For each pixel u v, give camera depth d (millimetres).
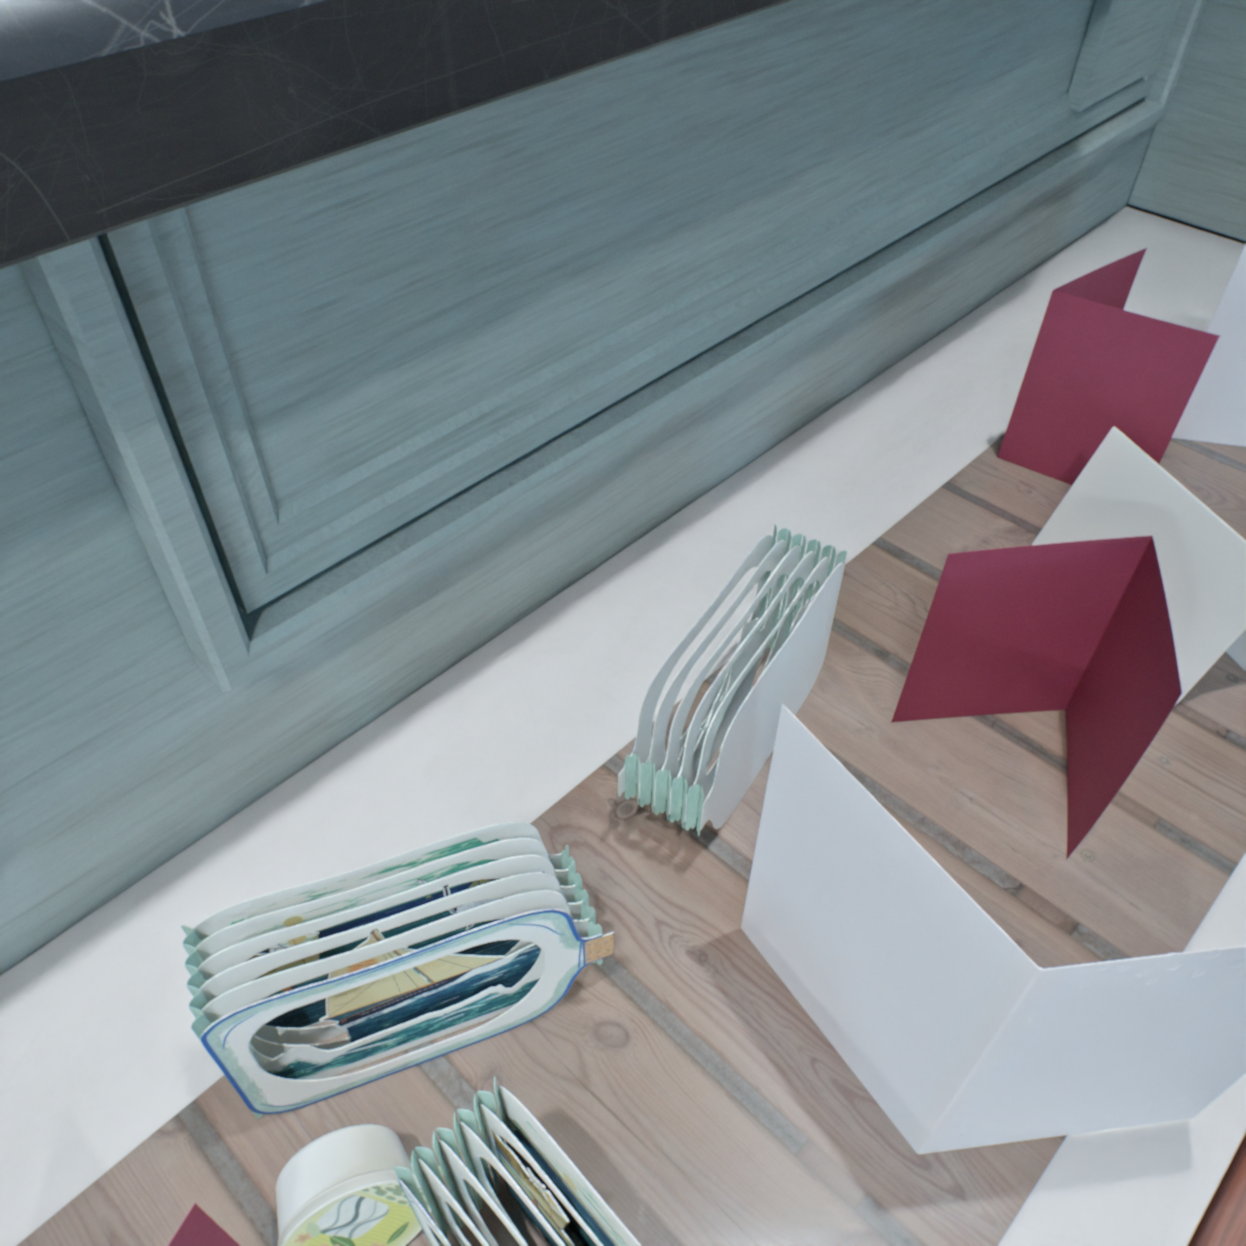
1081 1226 430
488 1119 373
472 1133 356
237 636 468
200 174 290
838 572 564
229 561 461
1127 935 518
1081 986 331
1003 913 526
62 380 379
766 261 665
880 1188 437
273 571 484
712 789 502
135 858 533
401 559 525
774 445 813
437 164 450
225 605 454
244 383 436
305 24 290
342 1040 467
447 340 506
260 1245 421
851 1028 453
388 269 459
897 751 598
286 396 454
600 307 577
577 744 605
